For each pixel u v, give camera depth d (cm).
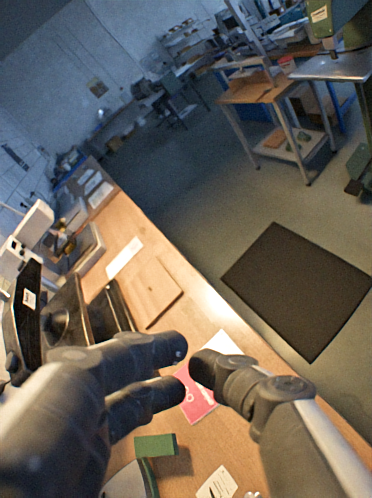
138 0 496.5
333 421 32.4
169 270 85.8
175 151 377.2
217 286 177.8
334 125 205.1
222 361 12.5
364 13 82.9
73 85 540.9
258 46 173.4
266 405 8.0
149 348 11.5
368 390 81.9
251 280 163.8
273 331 133.9
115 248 117.7
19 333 46.1
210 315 65.2
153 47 589.2
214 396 12.1
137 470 41.1
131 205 136.6
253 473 33.5
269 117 269.0
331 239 145.8
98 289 104.9
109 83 585.6
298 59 163.8
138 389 11.5
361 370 89.9
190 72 674.2
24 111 502.7
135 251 105.2
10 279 96.8
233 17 173.2
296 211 176.2
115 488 40.9
